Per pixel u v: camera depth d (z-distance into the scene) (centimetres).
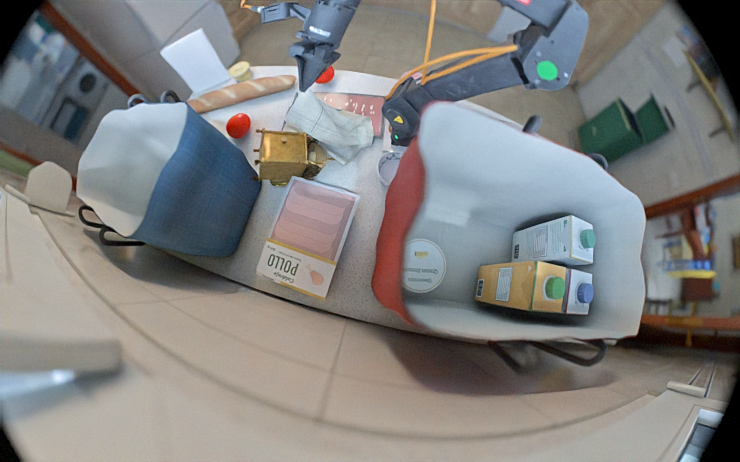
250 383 12.2
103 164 26.4
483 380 21.5
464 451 9.7
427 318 22.9
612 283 21.6
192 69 41.2
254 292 41.2
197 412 6.2
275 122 48.4
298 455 6.2
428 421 12.4
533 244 36.5
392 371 21.2
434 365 25.4
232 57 131.2
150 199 18.9
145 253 34.6
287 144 37.7
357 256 44.4
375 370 20.6
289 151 37.6
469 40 145.3
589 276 25.4
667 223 125.2
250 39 145.2
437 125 21.6
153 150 40.1
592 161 16.0
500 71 18.8
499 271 35.2
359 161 46.9
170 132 32.1
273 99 49.4
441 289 43.3
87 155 21.0
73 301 6.3
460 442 10.7
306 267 39.6
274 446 6.3
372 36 142.7
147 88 105.7
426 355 29.3
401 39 142.5
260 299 37.2
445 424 12.1
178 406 5.9
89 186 24.4
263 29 147.3
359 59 138.0
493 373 24.3
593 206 25.0
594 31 62.3
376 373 19.9
